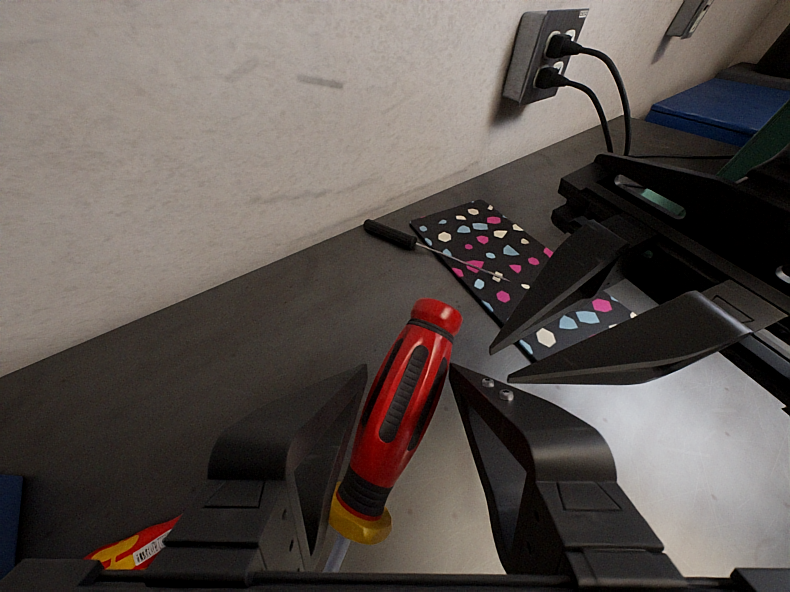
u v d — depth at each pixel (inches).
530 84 17.36
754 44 50.42
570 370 4.24
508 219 18.07
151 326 12.31
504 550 3.14
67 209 9.24
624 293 14.29
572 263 4.77
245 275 14.51
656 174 5.03
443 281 14.56
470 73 16.13
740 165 12.04
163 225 11.27
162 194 10.60
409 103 14.85
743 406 10.57
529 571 2.55
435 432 9.72
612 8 20.54
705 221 4.64
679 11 26.91
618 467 9.14
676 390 10.93
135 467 8.83
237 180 11.94
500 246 16.22
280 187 13.32
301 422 2.85
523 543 2.68
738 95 36.41
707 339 3.50
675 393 10.85
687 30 27.06
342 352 11.69
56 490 8.40
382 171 16.61
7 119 7.45
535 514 2.43
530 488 2.50
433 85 15.08
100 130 8.61
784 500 8.66
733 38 44.40
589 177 5.91
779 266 4.03
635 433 9.85
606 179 5.85
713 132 30.31
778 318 3.61
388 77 13.25
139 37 7.96
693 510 8.44
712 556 7.77
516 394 3.58
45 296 10.32
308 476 3.62
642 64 29.62
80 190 9.16
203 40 8.77
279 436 2.60
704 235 4.75
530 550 2.57
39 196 8.67
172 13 8.06
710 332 3.51
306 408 3.20
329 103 12.32
